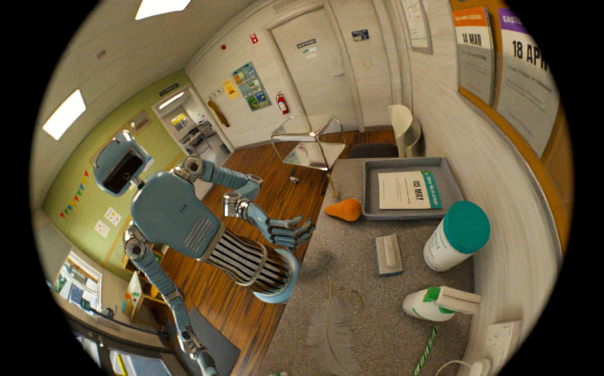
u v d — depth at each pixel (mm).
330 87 2061
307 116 1595
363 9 993
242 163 3189
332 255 407
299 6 1158
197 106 6301
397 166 527
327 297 328
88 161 888
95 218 999
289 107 2508
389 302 262
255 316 1030
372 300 283
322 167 1523
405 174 488
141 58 847
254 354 756
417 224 363
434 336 146
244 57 1940
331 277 363
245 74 2187
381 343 198
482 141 209
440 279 237
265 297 942
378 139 2119
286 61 1917
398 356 156
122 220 1497
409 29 432
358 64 1612
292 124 1573
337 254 404
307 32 1486
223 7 973
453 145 383
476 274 181
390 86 1669
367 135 2286
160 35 751
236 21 1424
